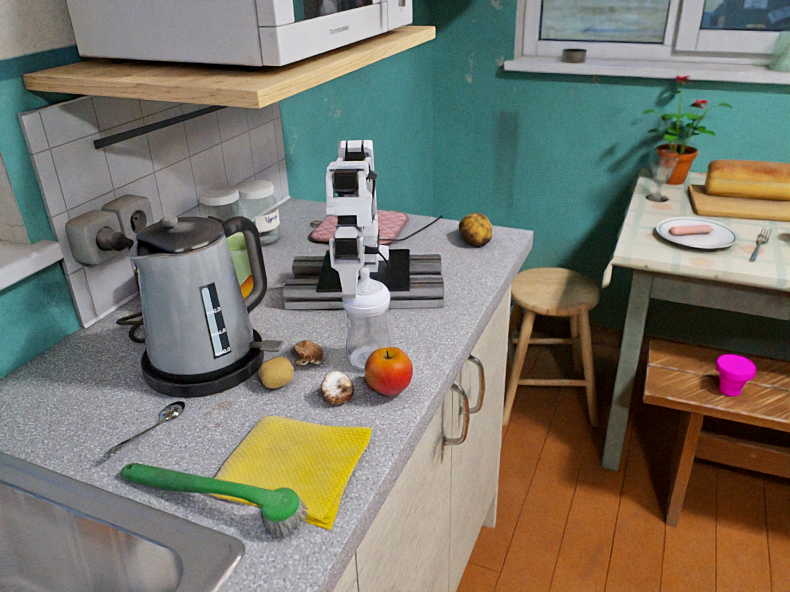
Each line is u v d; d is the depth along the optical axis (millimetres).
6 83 924
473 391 1329
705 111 1991
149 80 873
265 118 1491
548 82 2284
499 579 1711
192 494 773
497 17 2254
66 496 773
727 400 1636
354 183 851
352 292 885
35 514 793
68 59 1009
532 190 2482
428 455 1101
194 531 720
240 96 809
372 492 769
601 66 2165
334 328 1091
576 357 2434
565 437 2180
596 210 2419
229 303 928
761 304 1645
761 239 1725
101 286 1131
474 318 1107
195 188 1312
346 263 865
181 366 924
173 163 1243
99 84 890
